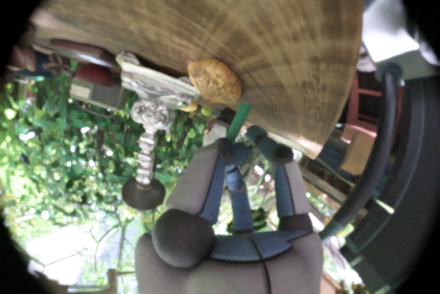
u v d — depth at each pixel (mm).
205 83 54
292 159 61
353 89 218
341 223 87
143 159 131
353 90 220
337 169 799
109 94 159
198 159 52
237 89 57
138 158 128
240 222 75
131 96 653
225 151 71
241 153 98
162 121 110
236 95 61
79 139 414
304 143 126
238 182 97
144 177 142
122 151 834
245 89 72
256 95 73
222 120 184
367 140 176
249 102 99
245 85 65
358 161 210
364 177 79
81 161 418
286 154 66
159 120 108
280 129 140
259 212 452
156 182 203
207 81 52
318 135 67
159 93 85
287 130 121
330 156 926
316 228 1557
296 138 131
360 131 213
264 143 88
